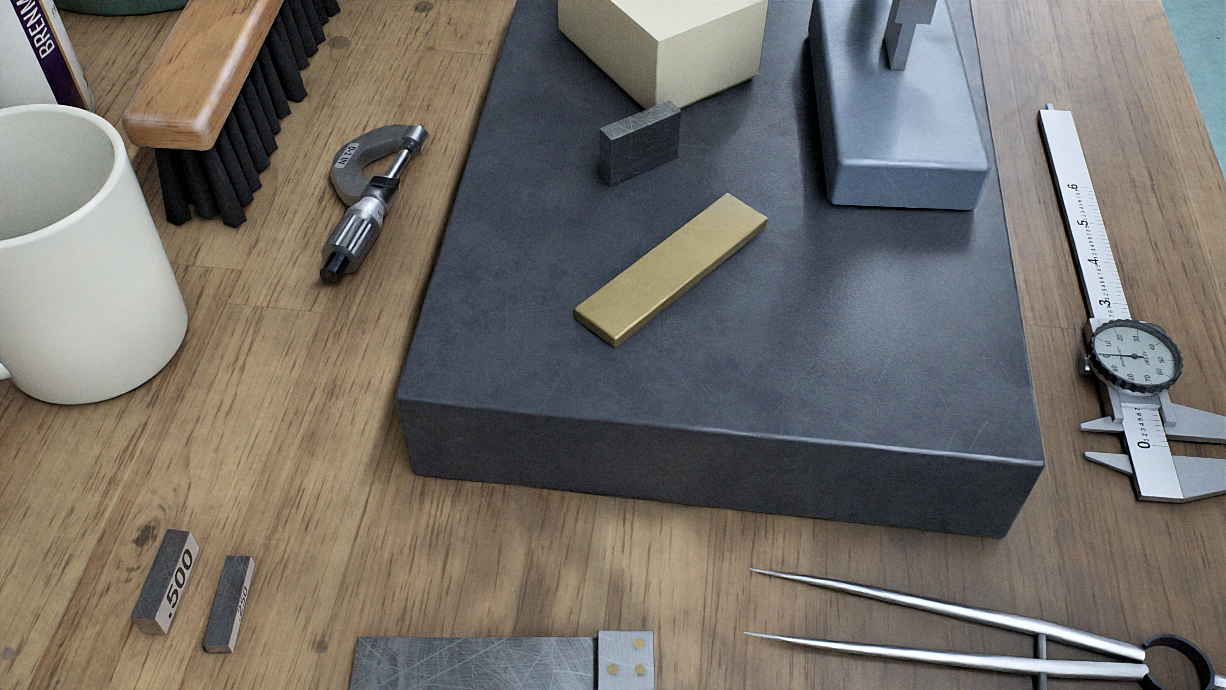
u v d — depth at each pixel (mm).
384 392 457
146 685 376
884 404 392
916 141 446
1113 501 427
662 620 393
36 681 376
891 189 447
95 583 400
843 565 408
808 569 407
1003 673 382
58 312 407
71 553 408
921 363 405
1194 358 474
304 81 591
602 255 439
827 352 408
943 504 402
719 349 408
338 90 587
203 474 431
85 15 629
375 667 373
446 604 396
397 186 524
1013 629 389
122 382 447
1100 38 624
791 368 403
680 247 433
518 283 428
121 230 408
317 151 555
